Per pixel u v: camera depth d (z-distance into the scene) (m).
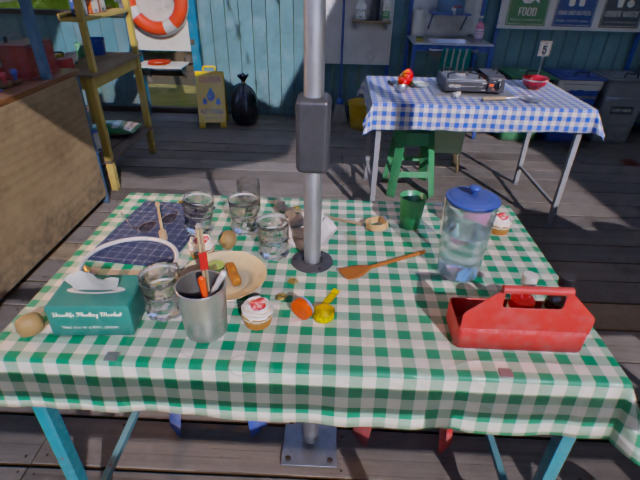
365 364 0.849
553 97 2.638
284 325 0.935
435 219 1.339
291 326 0.933
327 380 0.839
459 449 1.516
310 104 0.898
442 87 2.689
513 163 3.736
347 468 1.450
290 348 0.880
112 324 0.879
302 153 0.951
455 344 0.885
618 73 4.054
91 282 0.893
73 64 2.789
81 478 1.107
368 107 2.629
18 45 2.230
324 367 0.840
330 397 0.856
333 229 1.260
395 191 3.228
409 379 0.832
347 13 4.147
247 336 0.905
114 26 4.317
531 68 4.171
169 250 1.156
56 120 2.383
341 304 0.996
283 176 3.409
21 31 4.370
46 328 0.913
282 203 1.349
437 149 3.457
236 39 4.371
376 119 2.485
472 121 2.471
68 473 1.079
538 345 0.873
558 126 2.471
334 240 1.226
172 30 4.215
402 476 1.432
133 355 0.855
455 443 1.534
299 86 4.582
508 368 0.847
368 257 1.158
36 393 0.883
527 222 2.877
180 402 0.881
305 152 0.949
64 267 1.092
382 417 0.876
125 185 3.215
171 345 0.880
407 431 1.578
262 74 4.533
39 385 0.872
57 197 2.416
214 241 1.139
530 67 4.407
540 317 0.838
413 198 1.292
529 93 2.708
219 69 4.523
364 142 4.101
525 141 3.201
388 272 1.103
